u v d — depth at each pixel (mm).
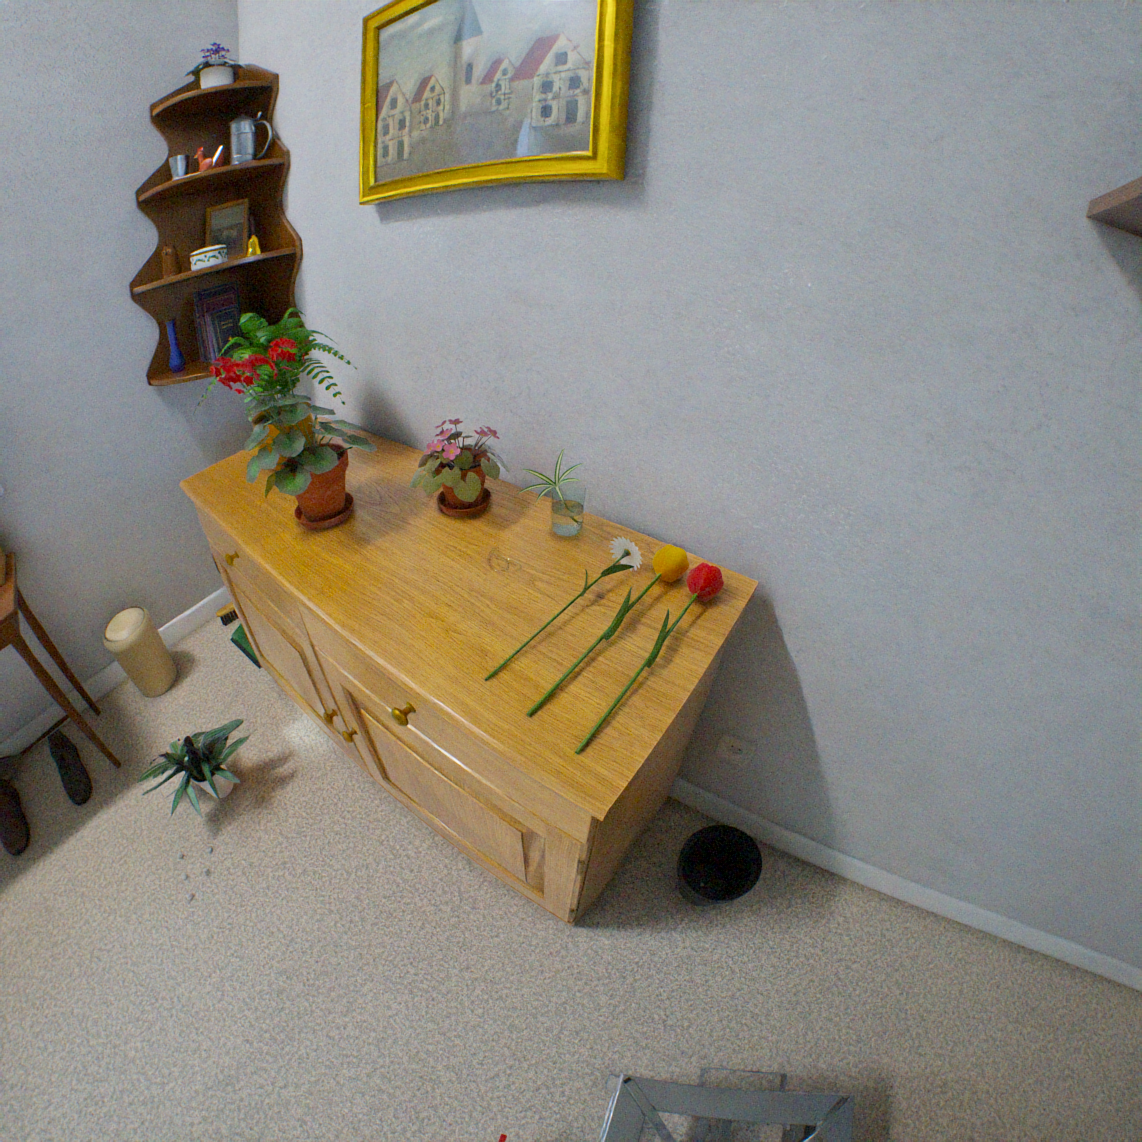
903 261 453
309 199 962
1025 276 363
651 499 868
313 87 759
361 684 777
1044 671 546
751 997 789
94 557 1160
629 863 1092
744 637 890
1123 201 209
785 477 706
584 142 564
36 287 715
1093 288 313
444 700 583
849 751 858
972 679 639
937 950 792
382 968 821
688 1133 545
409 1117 552
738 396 689
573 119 548
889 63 316
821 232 496
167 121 767
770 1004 768
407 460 1085
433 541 841
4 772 871
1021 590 535
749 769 1046
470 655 644
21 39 393
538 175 616
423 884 1011
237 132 820
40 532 963
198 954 730
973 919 805
